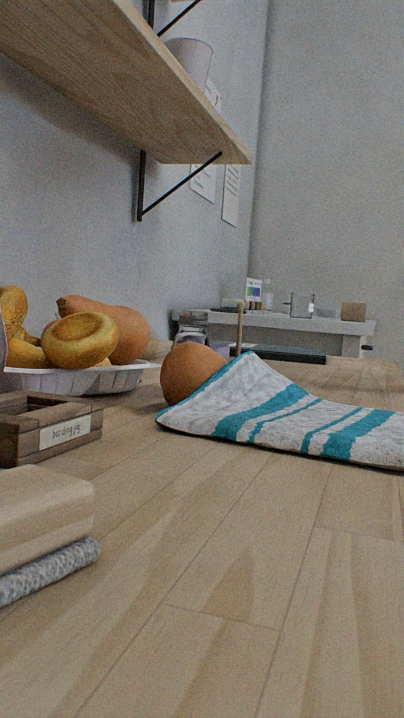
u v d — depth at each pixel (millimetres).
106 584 218
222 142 1158
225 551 254
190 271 1712
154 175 1383
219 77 1797
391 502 336
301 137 2334
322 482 365
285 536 275
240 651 182
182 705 156
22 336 618
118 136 1184
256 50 2209
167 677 167
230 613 204
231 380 535
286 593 221
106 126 1132
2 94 828
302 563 248
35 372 521
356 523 299
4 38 748
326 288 2353
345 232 2315
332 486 358
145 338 635
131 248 1298
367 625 202
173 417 476
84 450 399
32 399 432
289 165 2356
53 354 525
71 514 220
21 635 182
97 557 235
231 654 180
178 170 1534
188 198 1632
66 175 1010
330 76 2285
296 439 428
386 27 2214
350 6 2245
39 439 359
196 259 1756
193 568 236
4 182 851
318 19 2281
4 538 193
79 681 163
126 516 286
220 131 1084
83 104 987
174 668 171
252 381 550
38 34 729
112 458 385
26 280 927
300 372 977
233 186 2069
